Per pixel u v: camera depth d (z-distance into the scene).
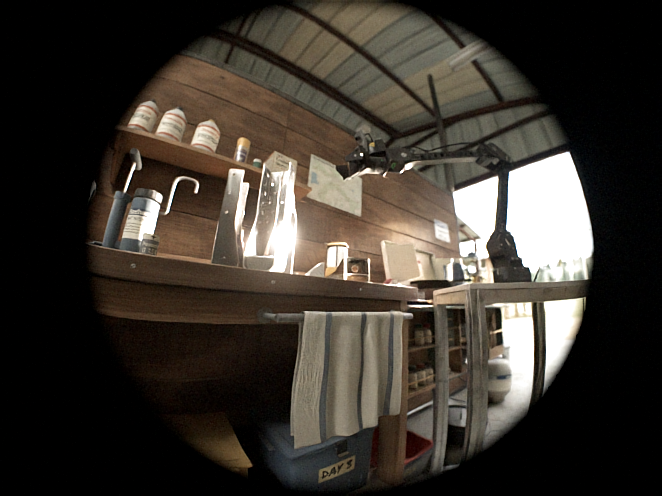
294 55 3.307
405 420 0.633
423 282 1.206
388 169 0.808
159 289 0.350
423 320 1.060
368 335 0.507
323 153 1.405
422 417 1.430
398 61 3.027
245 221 1.026
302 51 3.226
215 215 0.950
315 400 0.395
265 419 0.633
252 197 1.068
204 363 0.812
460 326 1.169
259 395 0.908
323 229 1.291
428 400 1.575
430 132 4.249
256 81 1.196
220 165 0.884
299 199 1.178
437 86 3.334
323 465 0.508
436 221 2.120
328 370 0.425
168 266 0.342
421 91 3.563
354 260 0.614
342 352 0.455
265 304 0.458
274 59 3.440
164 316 0.346
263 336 0.975
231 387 0.850
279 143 1.219
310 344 0.414
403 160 0.742
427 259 1.763
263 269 0.477
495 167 0.851
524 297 0.535
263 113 1.191
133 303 0.321
